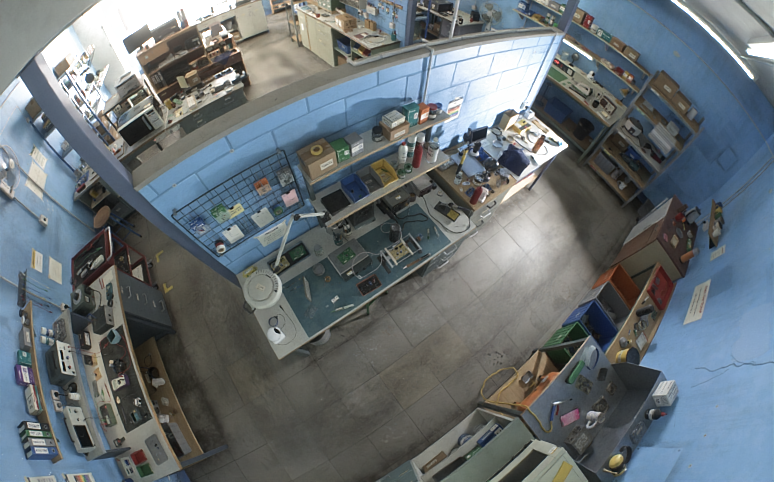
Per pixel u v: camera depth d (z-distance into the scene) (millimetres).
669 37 1570
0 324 555
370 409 2161
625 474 819
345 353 2362
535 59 1883
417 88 1482
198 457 1465
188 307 2452
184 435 1777
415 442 2044
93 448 844
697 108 1772
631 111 2735
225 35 3219
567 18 1612
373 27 3216
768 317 468
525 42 1619
